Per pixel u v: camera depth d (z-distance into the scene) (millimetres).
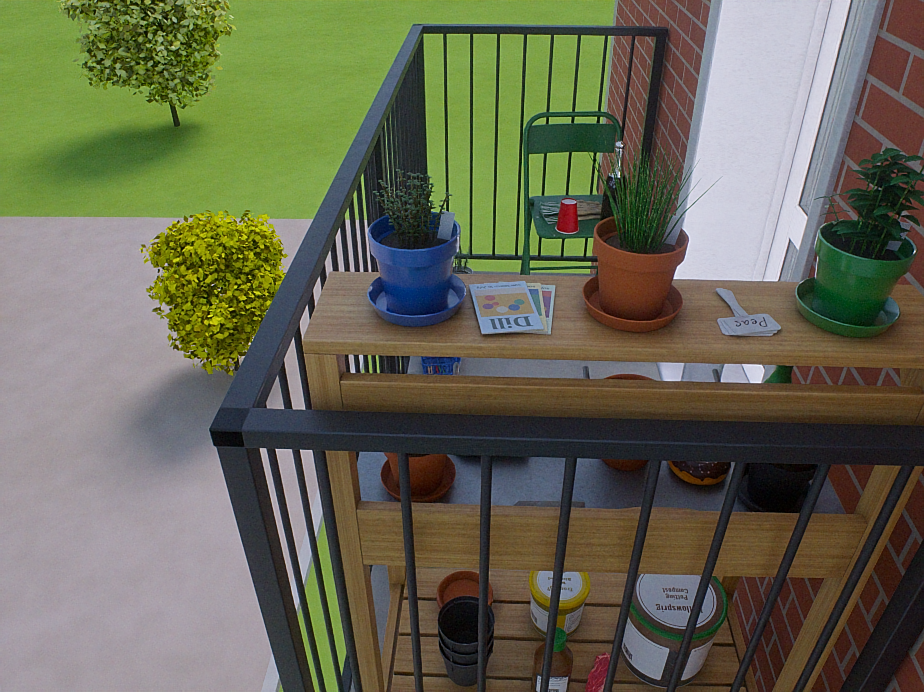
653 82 2874
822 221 1430
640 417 912
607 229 906
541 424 880
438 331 884
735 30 2149
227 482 928
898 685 1111
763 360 854
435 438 865
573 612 1497
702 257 2583
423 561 1090
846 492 1311
